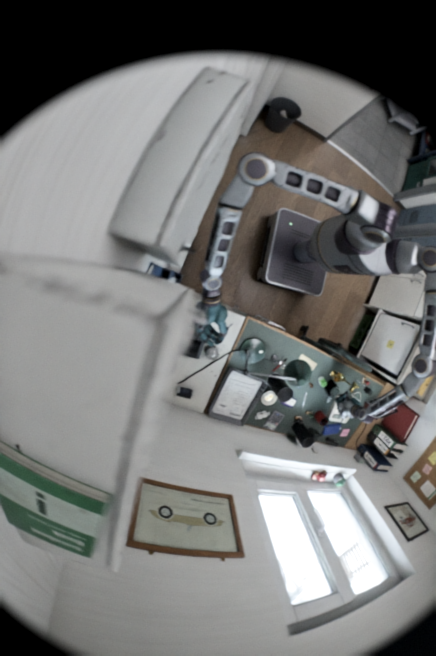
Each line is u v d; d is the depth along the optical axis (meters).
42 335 0.085
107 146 0.127
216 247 0.682
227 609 0.422
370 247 0.654
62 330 0.086
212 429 1.326
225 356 1.296
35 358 0.088
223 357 1.297
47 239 0.133
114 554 0.181
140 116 0.130
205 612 0.398
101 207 0.190
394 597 0.468
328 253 0.968
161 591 0.424
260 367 1.351
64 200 0.125
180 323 0.094
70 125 0.071
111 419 0.107
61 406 0.101
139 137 0.161
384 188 1.477
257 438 1.431
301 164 1.393
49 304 0.080
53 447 0.111
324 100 0.758
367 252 0.729
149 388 0.104
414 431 1.520
